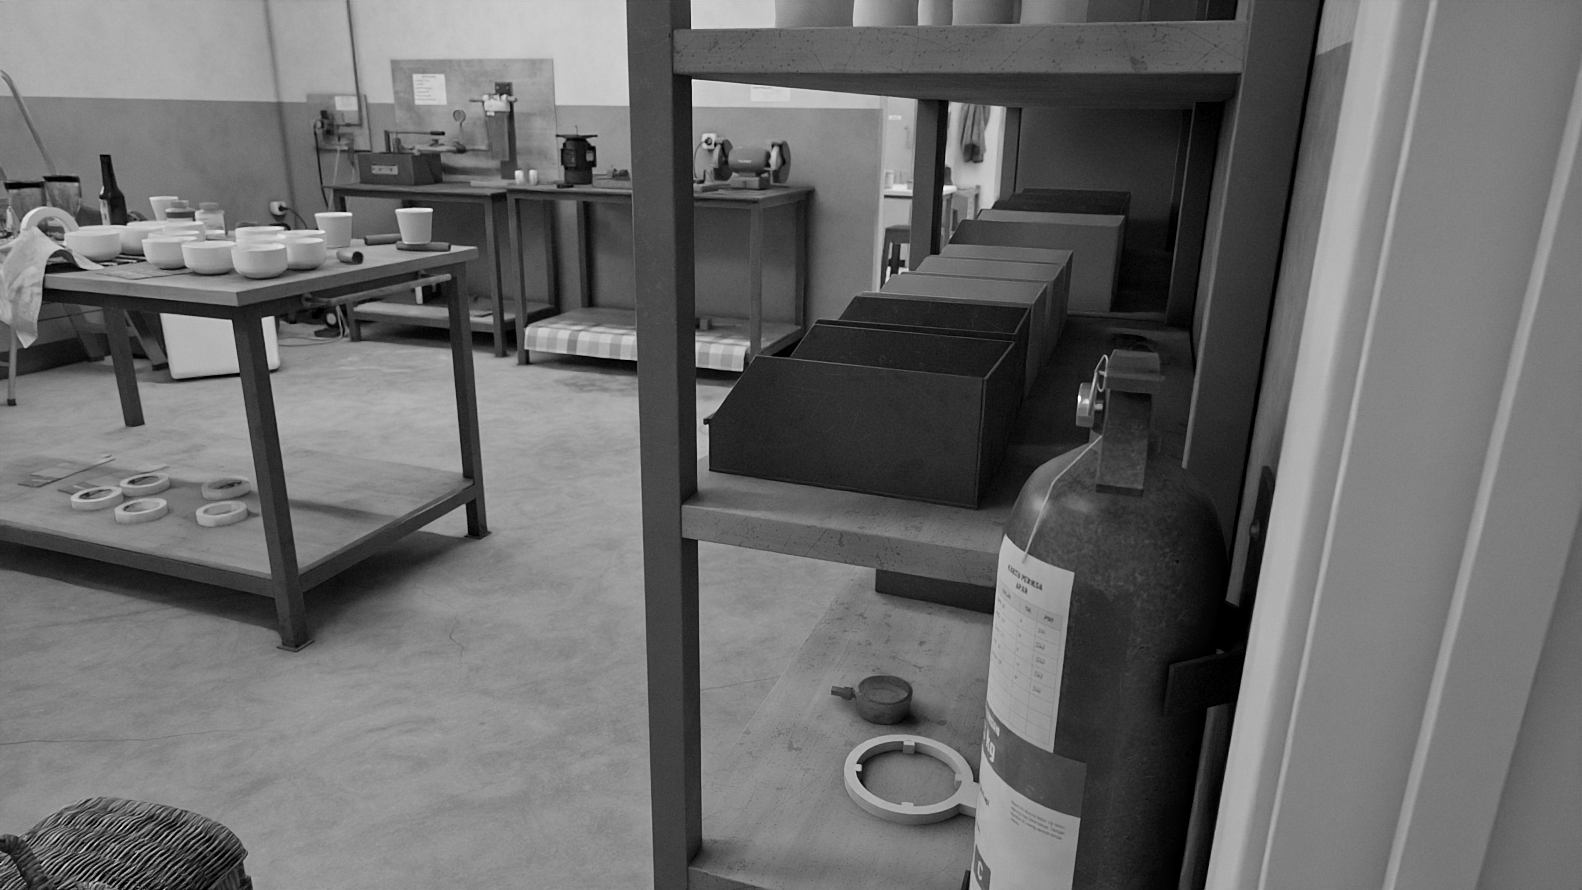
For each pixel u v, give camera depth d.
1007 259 1.450
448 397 4.291
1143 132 2.479
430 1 5.197
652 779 0.913
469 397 2.760
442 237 5.585
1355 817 0.415
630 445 3.704
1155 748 0.553
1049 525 0.546
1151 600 0.523
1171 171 2.483
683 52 0.712
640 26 0.715
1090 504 0.534
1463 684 0.374
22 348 4.539
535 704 2.076
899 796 1.032
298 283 2.117
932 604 1.440
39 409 4.040
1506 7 0.323
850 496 0.843
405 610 2.458
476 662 2.231
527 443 3.710
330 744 1.935
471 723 2.008
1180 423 1.059
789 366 0.840
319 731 1.975
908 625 1.379
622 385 4.519
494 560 2.739
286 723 2.000
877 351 0.963
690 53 0.710
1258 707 0.430
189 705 2.055
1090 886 0.580
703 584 2.616
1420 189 0.345
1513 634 0.364
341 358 4.937
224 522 2.487
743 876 0.920
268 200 5.708
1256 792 0.433
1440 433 0.364
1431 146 0.340
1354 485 0.379
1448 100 0.335
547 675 2.183
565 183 4.537
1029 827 0.587
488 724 2.006
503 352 5.003
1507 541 0.356
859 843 0.964
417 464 3.473
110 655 2.238
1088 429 1.035
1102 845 0.570
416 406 4.154
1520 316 0.344
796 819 0.996
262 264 2.096
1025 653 0.563
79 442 3.086
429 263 2.497
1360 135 0.360
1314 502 0.391
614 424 3.951
